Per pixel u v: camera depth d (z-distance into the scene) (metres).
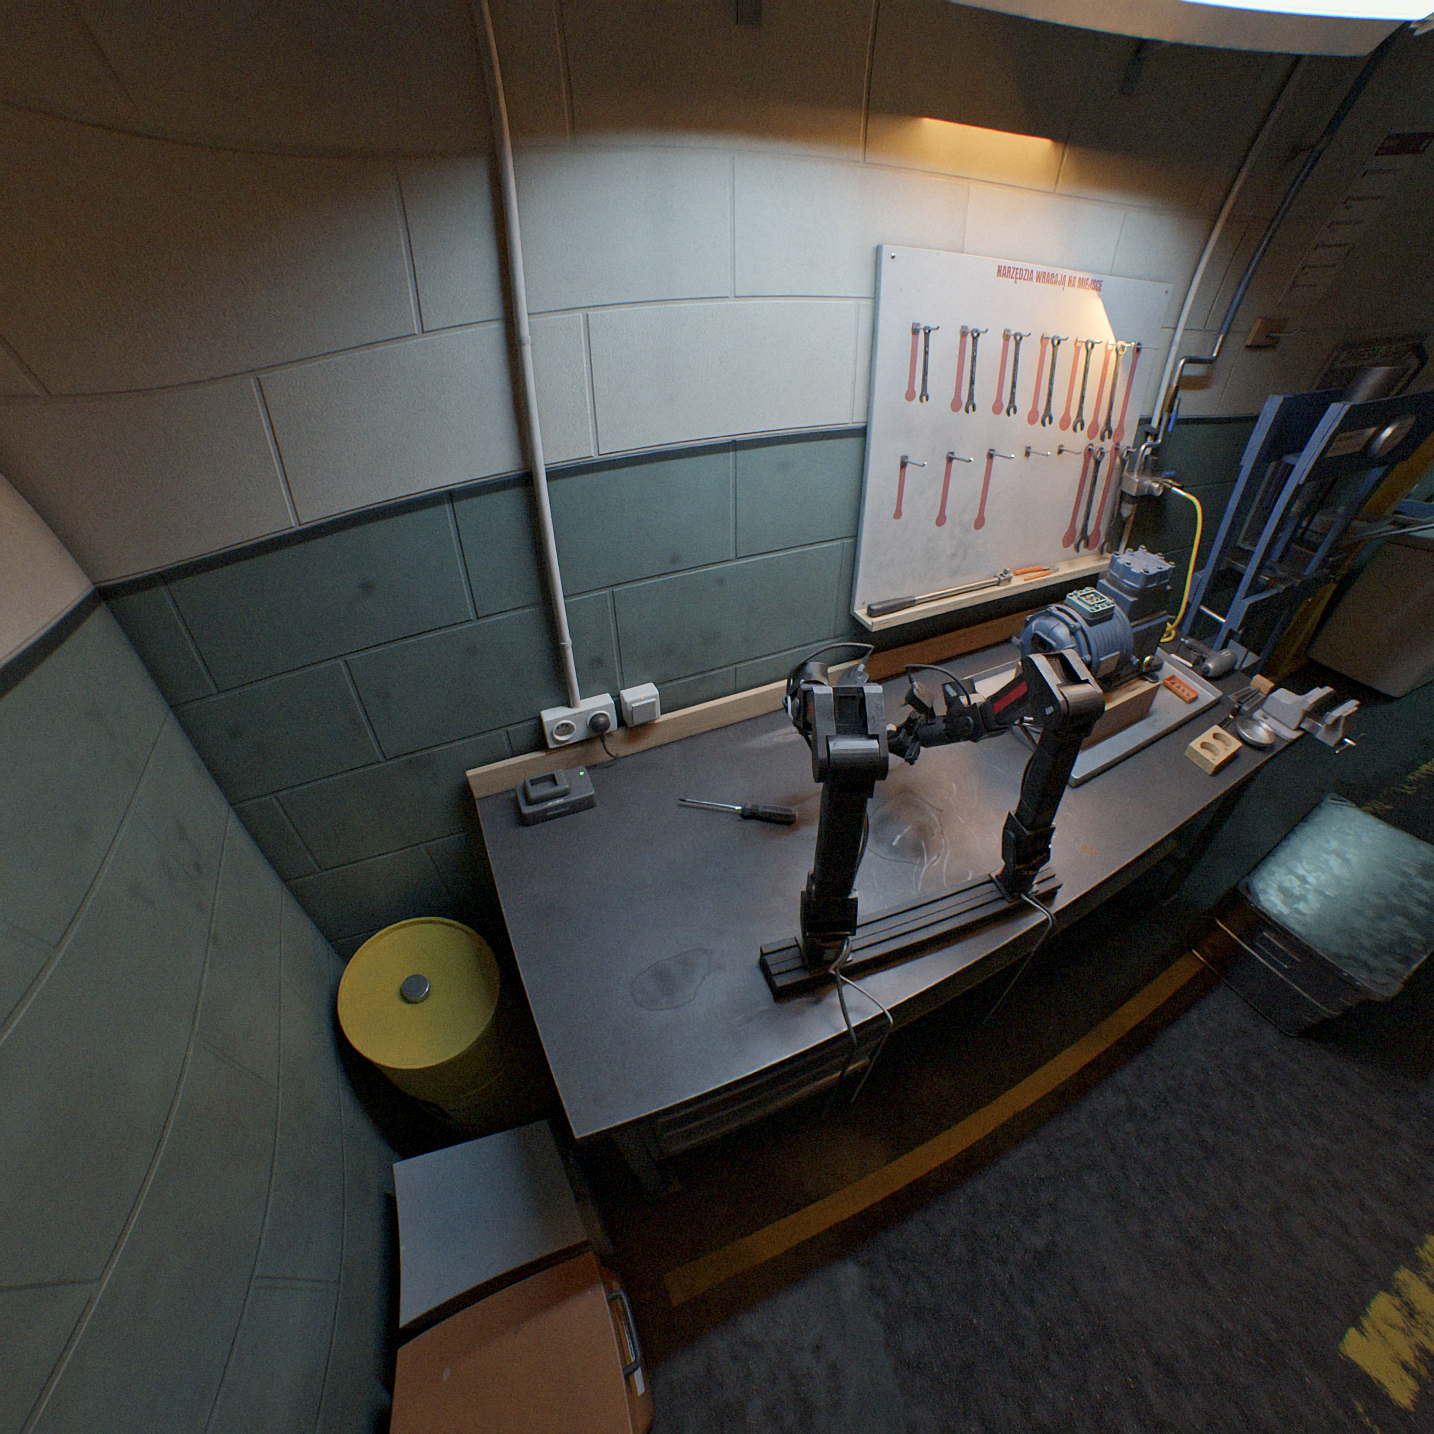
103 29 0.547
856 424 1.200
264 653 0.966
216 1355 0.636
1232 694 1.528
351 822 1.234
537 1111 1.481
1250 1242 1.208
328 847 1.242
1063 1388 1.051
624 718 1.365
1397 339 1.820
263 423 0.774
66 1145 0.534
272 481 0.826
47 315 0.618
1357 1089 1.436
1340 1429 1.051
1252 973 1.595
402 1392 0.815
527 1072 1.388
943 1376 1.058
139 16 0.549
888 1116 1.501
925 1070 1.600
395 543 0.975
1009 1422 1.021
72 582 0.733
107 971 0.620
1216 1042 1.543
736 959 1.019
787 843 1.211
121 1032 0.614
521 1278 1.019
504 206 0.734
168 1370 0.588
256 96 0.591
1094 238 1.134
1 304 0.605
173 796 0.869
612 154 0.756
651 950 1.034
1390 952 1.402
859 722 0.804
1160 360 1.425
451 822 1.347
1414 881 1.573
